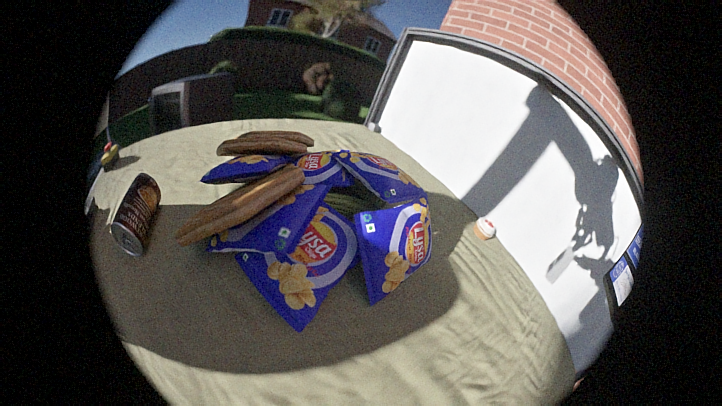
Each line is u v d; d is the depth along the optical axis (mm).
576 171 214
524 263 391
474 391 110
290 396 85
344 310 189
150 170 174
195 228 99
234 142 195
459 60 421
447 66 465
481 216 513
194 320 96
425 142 641
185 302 102
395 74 647
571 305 197
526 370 119
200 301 117
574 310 175
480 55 350
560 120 221
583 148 174
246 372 87
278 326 145
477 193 512
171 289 99
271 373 99
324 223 220
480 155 478
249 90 3800
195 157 270
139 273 69
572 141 206
